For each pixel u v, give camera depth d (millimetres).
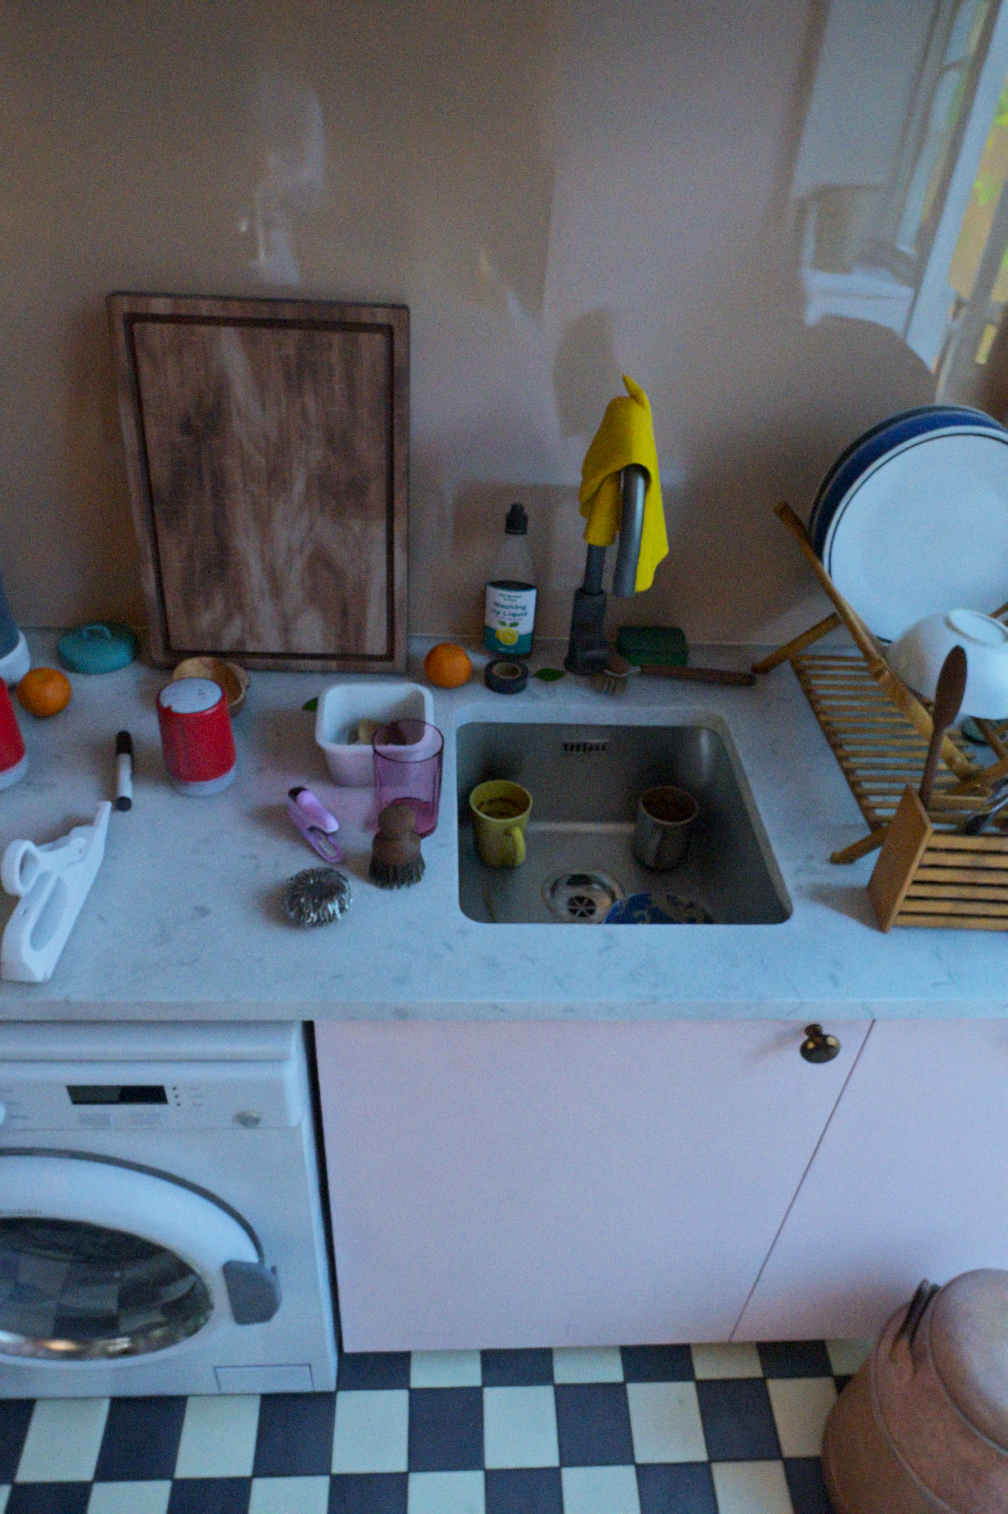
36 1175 1059
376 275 1190
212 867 1102
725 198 1157
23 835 1123
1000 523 1193
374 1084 1097
